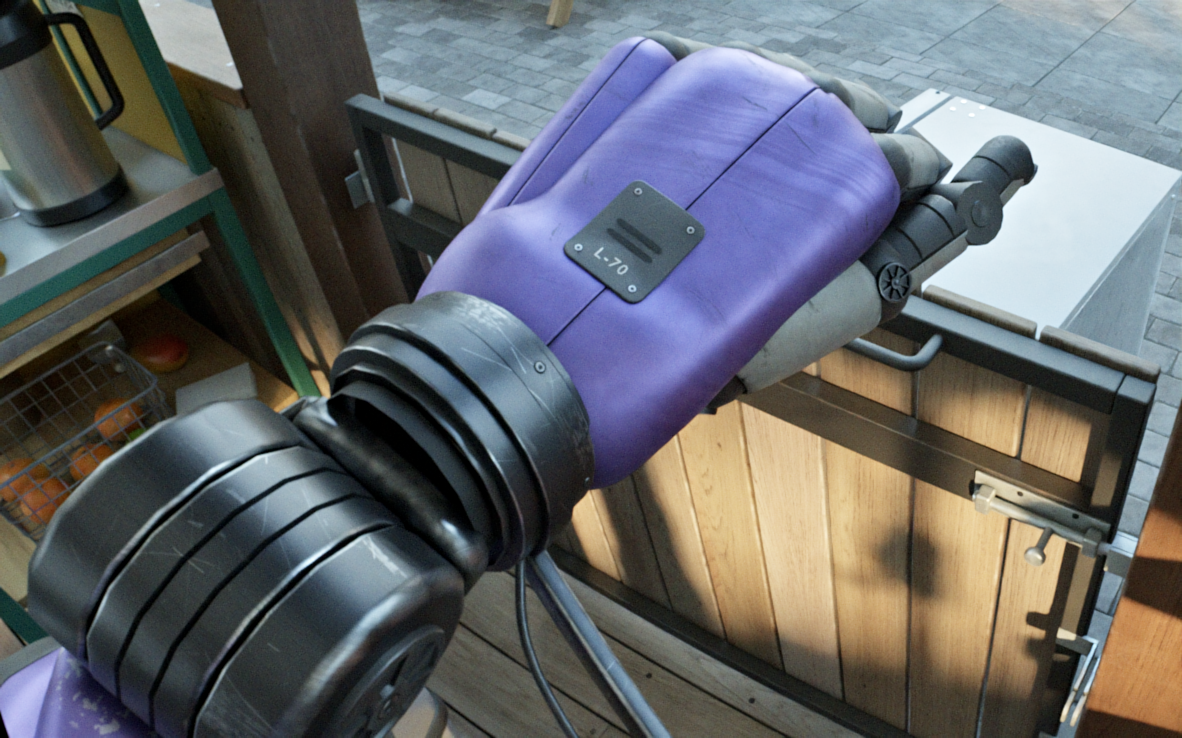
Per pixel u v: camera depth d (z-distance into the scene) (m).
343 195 1.115
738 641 1.503
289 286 1.339
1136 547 0.818
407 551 0.206
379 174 1.099
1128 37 4.069
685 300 0.299
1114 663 0.937
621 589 1.562
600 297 0.283
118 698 0.166
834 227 0.335
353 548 0.191
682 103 0.325
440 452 0.227
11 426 1.162
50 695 0.169
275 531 0.179
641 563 1.483
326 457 0.216
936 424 0.961
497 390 0.236
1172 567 0.812
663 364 0.289
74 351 1.357
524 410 0.242
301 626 0.172
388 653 0.192
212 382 1.326
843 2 4.003
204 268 1.508
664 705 1.499
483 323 0.248
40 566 0.156
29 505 1.046
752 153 0.326
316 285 1.280
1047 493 0.911
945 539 1.076
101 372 1.332
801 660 1.442
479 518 0.238
